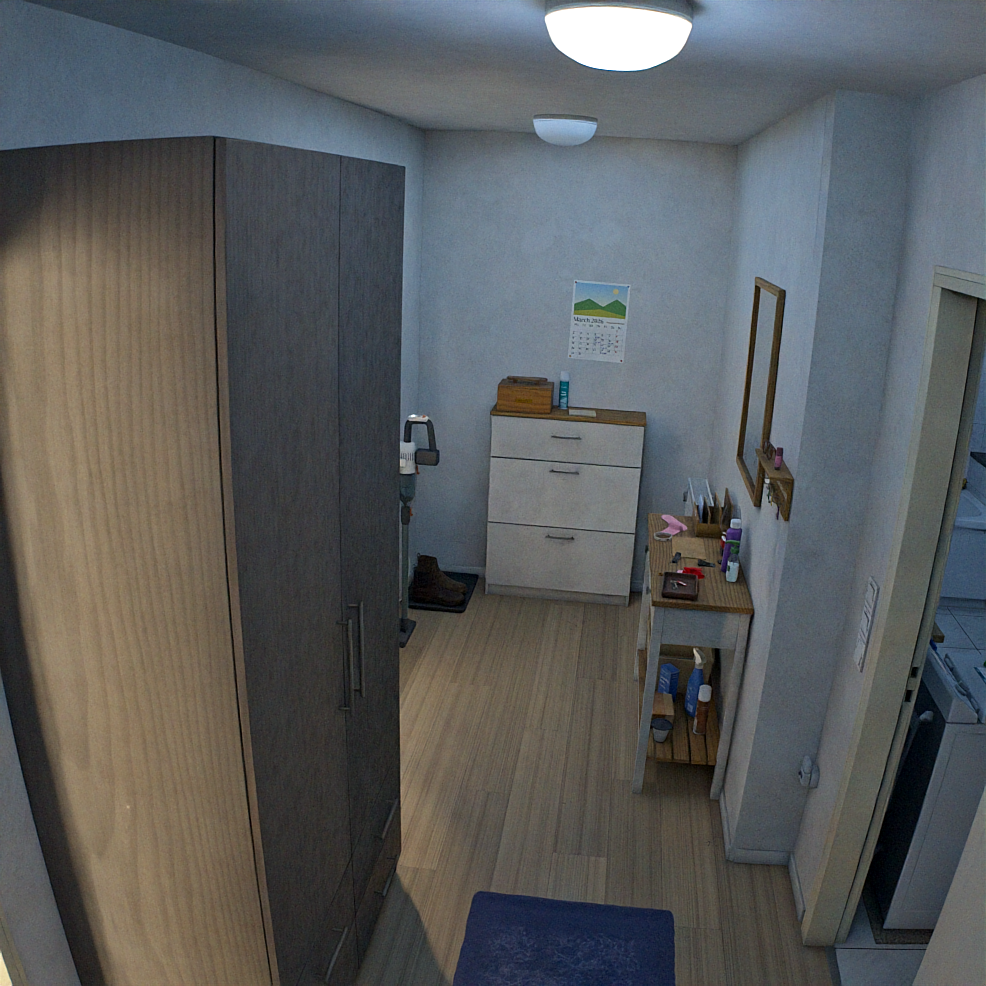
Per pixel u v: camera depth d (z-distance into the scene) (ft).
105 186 4.114
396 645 8.633
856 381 8.170
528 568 16.515
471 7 5.312
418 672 13.955
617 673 14.190
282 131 8.891
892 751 7.875
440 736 12.289
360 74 8.424
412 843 10.113
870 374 8.131
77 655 4.988
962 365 6.712
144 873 5.472
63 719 5.158
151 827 5.327
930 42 4.984
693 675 11.865
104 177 4.100
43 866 5.597
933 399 6.827
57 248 4.242
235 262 4.276
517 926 8.891
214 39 6.317
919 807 8.363
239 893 5.398
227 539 4.621
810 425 8.356
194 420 4.433
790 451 8.888
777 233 10.354
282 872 5.634
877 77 6.524
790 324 9.289
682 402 16.048
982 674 8.581
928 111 6.904
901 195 7.591
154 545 4.685
